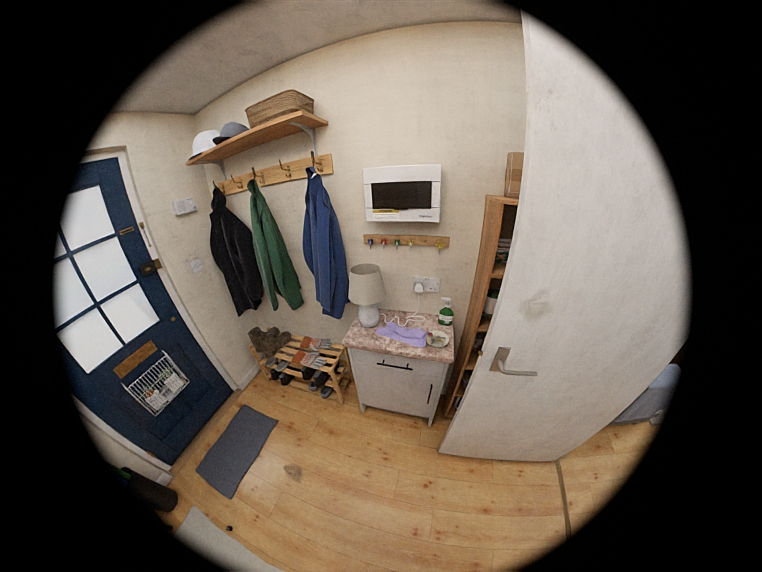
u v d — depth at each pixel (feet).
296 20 1.358
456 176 2.569
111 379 2.213
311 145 2.884
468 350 3.106
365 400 4.355
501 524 2.202
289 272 4.064
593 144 0.844
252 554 1.892
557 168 1.026
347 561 1.984
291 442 4.036
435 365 3.126
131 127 1.930
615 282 1.199
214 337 4.476
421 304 3.820
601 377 1.659
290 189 3.388
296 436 4.176
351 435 4.209
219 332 4.623
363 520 2.628
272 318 5.515
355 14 1.390
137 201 2.558
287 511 2.710
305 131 2.781
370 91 2.256
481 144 2.247
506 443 2.853
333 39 1.844
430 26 1.563
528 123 0.993
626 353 1.417
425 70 1.930
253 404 4.910
